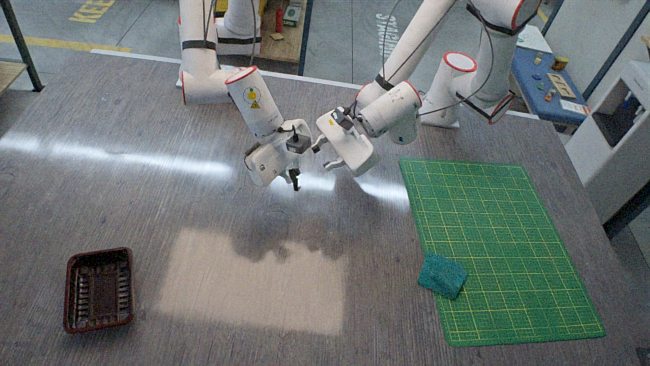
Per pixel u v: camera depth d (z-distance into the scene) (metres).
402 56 1.029
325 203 1.114
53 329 0.791
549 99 2.388
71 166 1.076
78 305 0.830
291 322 0.879
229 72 0.942
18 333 0.773
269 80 1.455
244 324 0.861
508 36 0.936
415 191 1.186
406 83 0.960
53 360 0.752
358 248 1.031
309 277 0.958
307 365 0.822
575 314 0.980
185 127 1.237
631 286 2.093
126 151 1.140
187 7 0.890
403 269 1.007
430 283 0.979
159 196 1.052
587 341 0.935
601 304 1.011
